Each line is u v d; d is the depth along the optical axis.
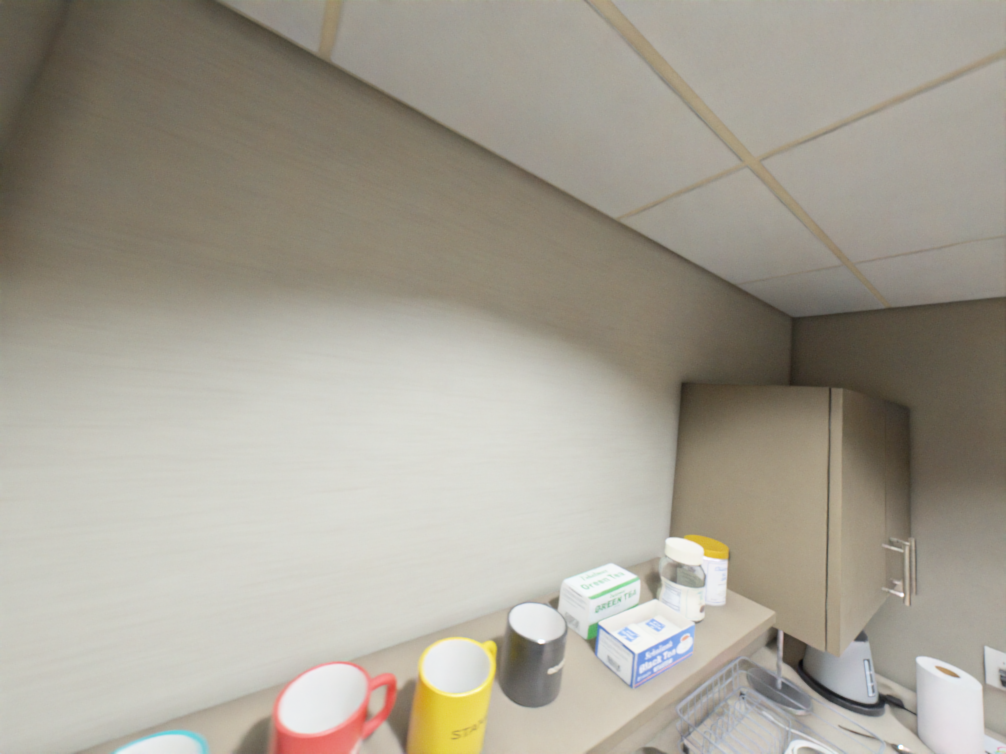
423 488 0.523
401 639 0.497
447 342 0.553
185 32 0.386
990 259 0.823
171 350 0.370
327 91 0.466
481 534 0.576
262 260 0.419
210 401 0.387
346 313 0.470
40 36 0.314
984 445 1.008
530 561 0.632
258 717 0.370
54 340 0.325
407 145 0.527
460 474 0.558
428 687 0.343
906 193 0.618
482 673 0.392
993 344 1.033
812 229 0.770
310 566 0.436
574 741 0.375
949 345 1.100
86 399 0.335
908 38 0.372
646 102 0.480
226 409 0.395
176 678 0.364
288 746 0.284
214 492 0.386
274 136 0.430
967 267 0.872
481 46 0.423
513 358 0.626
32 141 0.322
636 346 0.835
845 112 0.468
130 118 0.359
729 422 0.828
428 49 0.433
